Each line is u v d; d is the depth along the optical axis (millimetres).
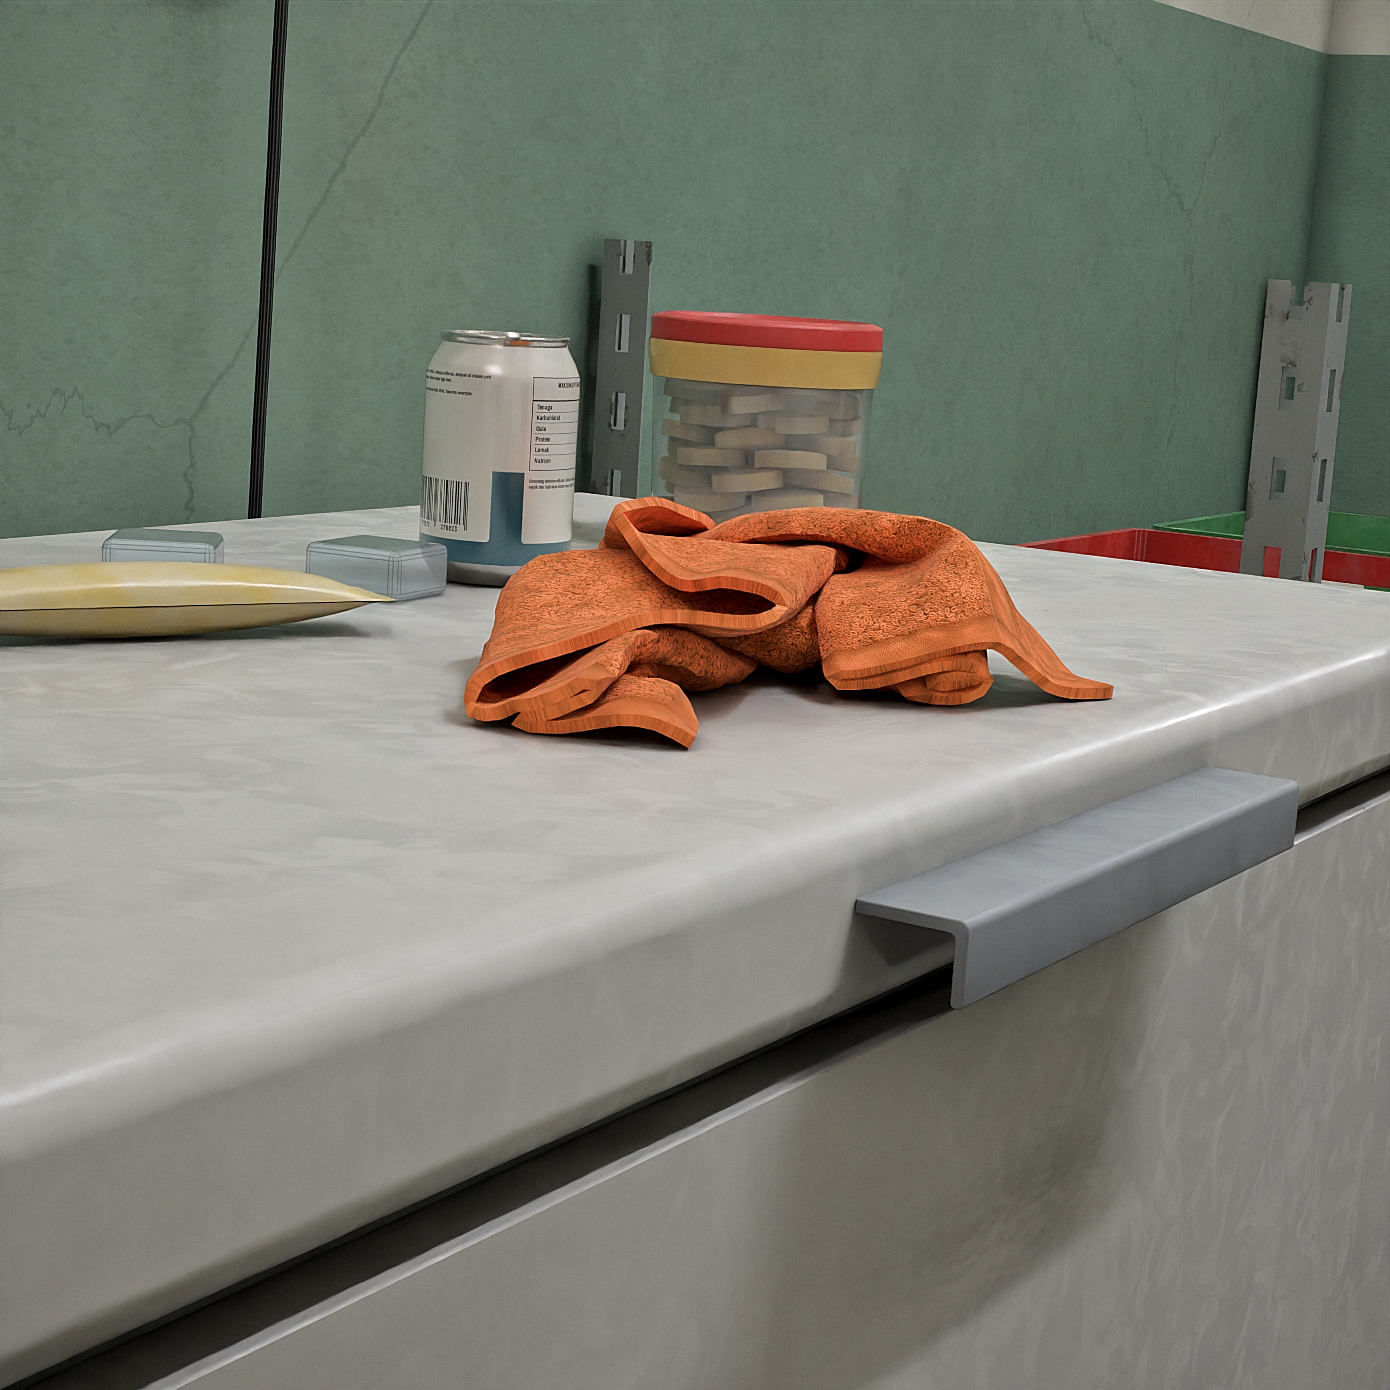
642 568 881
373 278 1466
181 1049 466
